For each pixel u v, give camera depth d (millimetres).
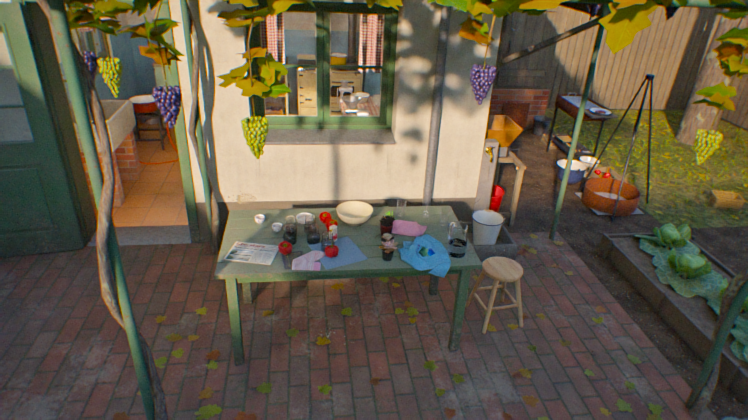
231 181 4448
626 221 5451
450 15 3971
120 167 5640
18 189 4093
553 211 5570
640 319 4022
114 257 2195
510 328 3851
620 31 1822
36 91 3814
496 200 5239
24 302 3835
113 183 2034
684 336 3818
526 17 7121
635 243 4742
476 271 4490
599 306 4136
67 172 4213
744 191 6296
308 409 3109
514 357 3585
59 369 3286
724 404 3306
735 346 3535
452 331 3522
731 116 8711
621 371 3518
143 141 6748
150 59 7352
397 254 3273
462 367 3477
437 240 3444
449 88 4324
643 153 7288
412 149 4540
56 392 3126
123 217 5002
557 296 4230
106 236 2096
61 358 3368
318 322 3803
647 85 5110
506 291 3980
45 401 3064
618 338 3813
